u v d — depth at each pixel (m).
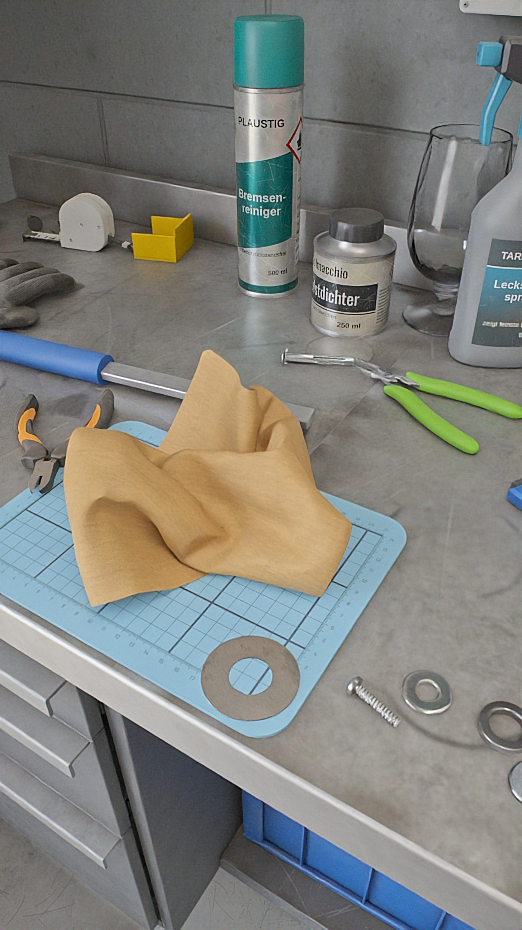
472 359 0.595
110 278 0.754
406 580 0.408
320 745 0.326
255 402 0.438
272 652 0.363
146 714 0.362
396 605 0.393
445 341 0.637
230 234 0.819
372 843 0.304
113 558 0.374
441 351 0.623
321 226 0.750
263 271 0.695
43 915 1.022
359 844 0.312
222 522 0.421
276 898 0.893
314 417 0.541
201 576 0.406
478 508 0.457
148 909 0.820
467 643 0.372
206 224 0.830
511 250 0.532
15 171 0.955
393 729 0.332
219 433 0.477
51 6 0.827
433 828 0.295
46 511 0.453
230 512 0.424
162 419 0.540
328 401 0.559
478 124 0.648
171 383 0.551
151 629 0.377
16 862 1.082
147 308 0.695
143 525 0.412
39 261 0.794
